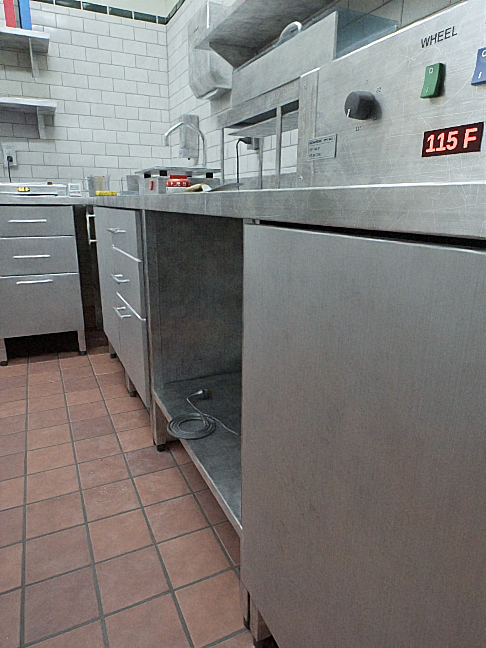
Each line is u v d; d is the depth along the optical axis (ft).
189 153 8.286
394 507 1.399
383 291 1.336
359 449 1.530
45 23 8.387
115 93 9.211
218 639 2.969
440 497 1.222
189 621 3.090
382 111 1.681
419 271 1.200
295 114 3.033
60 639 2.953
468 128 1.362
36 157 8.889
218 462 3.566
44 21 8.372
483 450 1.080
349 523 1.635
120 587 3.355
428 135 1.499
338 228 2.378
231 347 5.390
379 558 1.497
